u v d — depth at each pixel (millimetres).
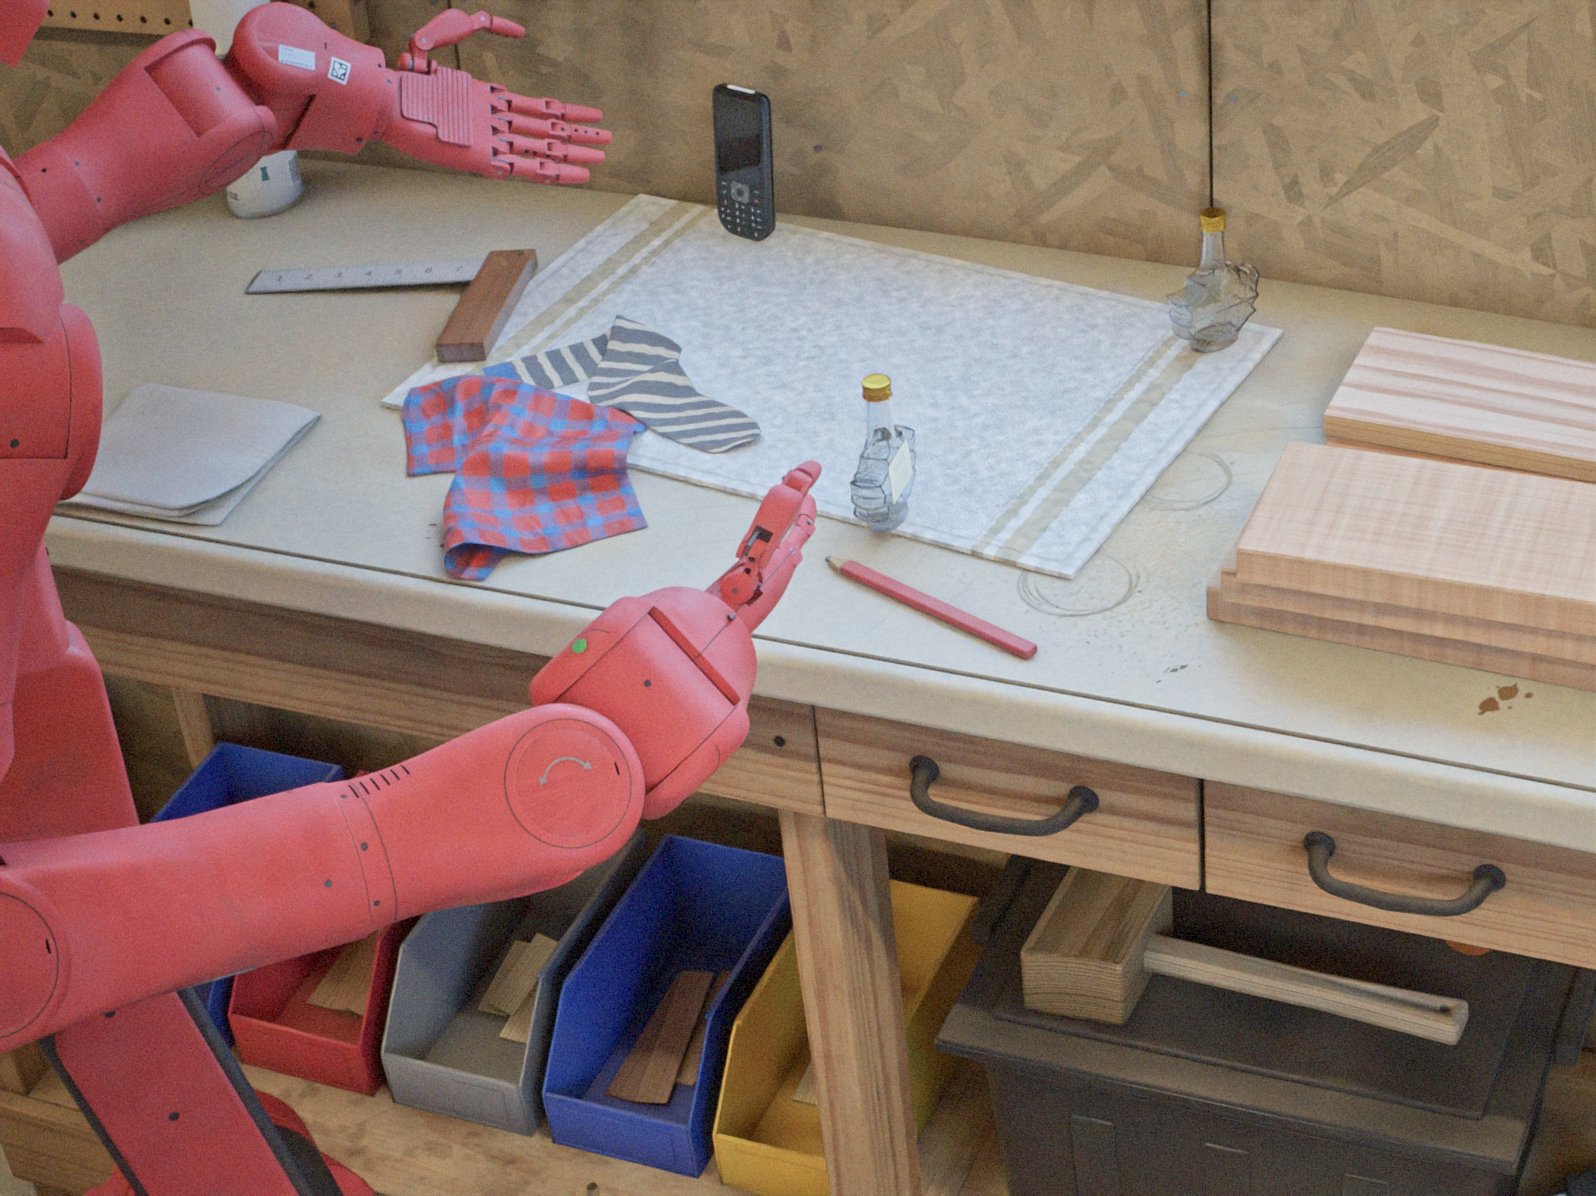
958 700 1855
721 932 2699
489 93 2148
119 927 1360
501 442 2024
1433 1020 2182
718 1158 2474
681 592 1575
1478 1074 2197
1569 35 2039
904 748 1948
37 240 1330
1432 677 1853
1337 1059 2211
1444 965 2288
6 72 2482
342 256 2304
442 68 2121
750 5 2224
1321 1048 2220
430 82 2109
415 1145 2530
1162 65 2153
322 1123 2551
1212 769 1826
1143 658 1871
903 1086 2300
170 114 1948
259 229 2346
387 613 1962
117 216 1949
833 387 2119
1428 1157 2157
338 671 2072
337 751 2899
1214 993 2267
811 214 2330
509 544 1961
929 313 2198
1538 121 2089
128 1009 1772
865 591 1931
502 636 1942
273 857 1400
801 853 2068
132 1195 2005
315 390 2145
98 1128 1821
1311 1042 2225
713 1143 2517
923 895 2589
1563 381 2050
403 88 2092
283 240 2329
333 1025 2641
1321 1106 2180
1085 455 2043
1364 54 2098
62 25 2400
